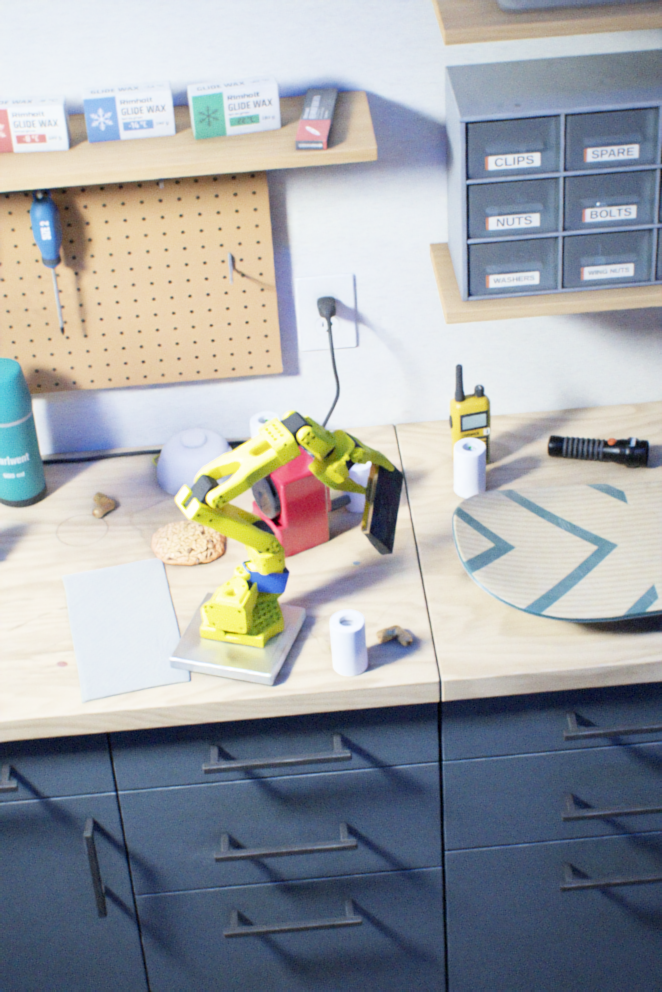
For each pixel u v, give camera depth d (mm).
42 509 2888
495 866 2806
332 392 2978
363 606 2679
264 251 2800
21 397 2795
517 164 2591
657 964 2957
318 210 2796
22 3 2584
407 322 2916
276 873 2779
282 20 2626
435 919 2861
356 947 2883
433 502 2854
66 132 2579
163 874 2763
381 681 2560
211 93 2564
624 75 2617
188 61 2649
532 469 2904
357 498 2827
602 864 2820
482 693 2576
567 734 2607
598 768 2707
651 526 2698
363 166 2761
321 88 2668
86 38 2619
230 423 2996
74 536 2833
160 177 2558
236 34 2632
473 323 2925
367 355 2944
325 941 2870
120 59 2640
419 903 2838
